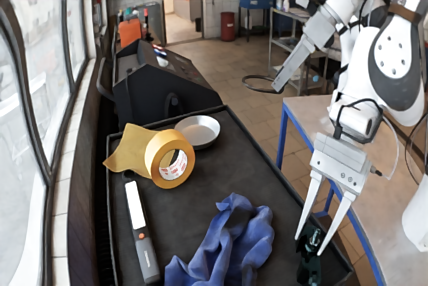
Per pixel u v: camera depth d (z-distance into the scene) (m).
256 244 0.458
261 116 2.824
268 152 2.326
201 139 0.768
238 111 2.918
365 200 0.595
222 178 0.659
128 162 0.710
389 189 0.612
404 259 0.411
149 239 0.480
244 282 0.409
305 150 2.334
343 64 0.808
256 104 3.042
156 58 1.247
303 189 1.947
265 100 3.121
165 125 0.860
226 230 0.477
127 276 0.436
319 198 1.862
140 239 0.476
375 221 0.535
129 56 1.457
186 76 1.245
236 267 0.460
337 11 0.422
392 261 0.423
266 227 0.486
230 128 0.840
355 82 0.366
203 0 5.084
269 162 0.686
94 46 2.278
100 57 2.684
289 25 5.306
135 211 0.535
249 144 0.770
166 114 1.171
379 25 0.447
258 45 5.021
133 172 0.679
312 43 0.457
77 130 1.249
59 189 0.890
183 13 7.421
